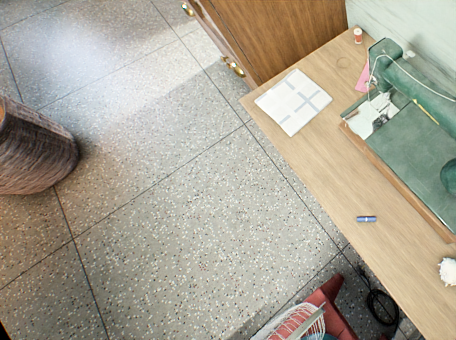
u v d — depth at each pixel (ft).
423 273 1.971
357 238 2.078
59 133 4.795
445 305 1.882
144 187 4.732
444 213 1.928
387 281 1.947
